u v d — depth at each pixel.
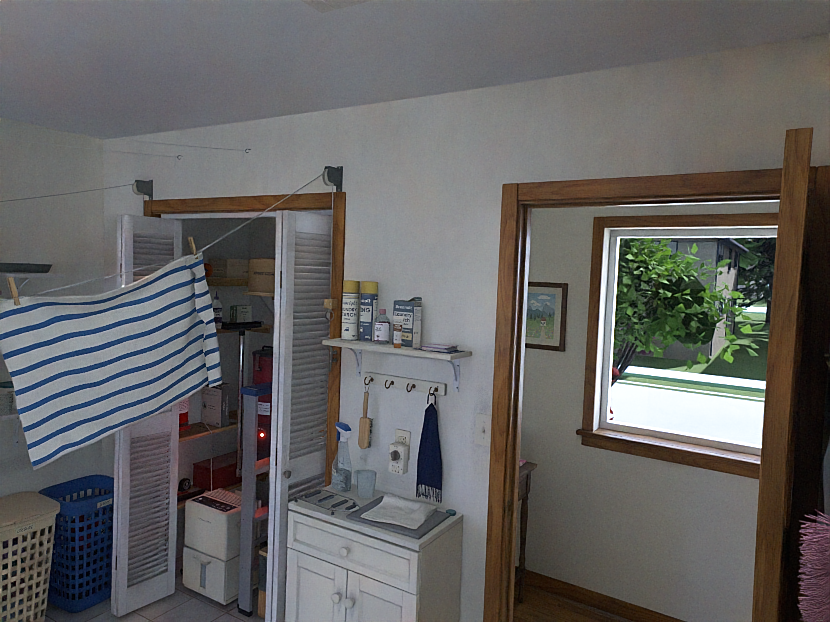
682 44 1.702
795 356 1.703
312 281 2.484
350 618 2.116
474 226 2.175
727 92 1.739
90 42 1.873
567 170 1.988
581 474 3.319
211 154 2.909
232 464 3.713
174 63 2.024
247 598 3.090
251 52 1.884
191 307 1.970
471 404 2.205
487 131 2.136
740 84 1.721
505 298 2.103
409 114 2.307
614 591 3.248
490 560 2.168
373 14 1.568
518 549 3.534
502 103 2.103
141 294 1.832
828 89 1.617
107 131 3.146
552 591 3.420
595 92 1.933
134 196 3.241
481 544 2.202
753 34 1.627
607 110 1.915
